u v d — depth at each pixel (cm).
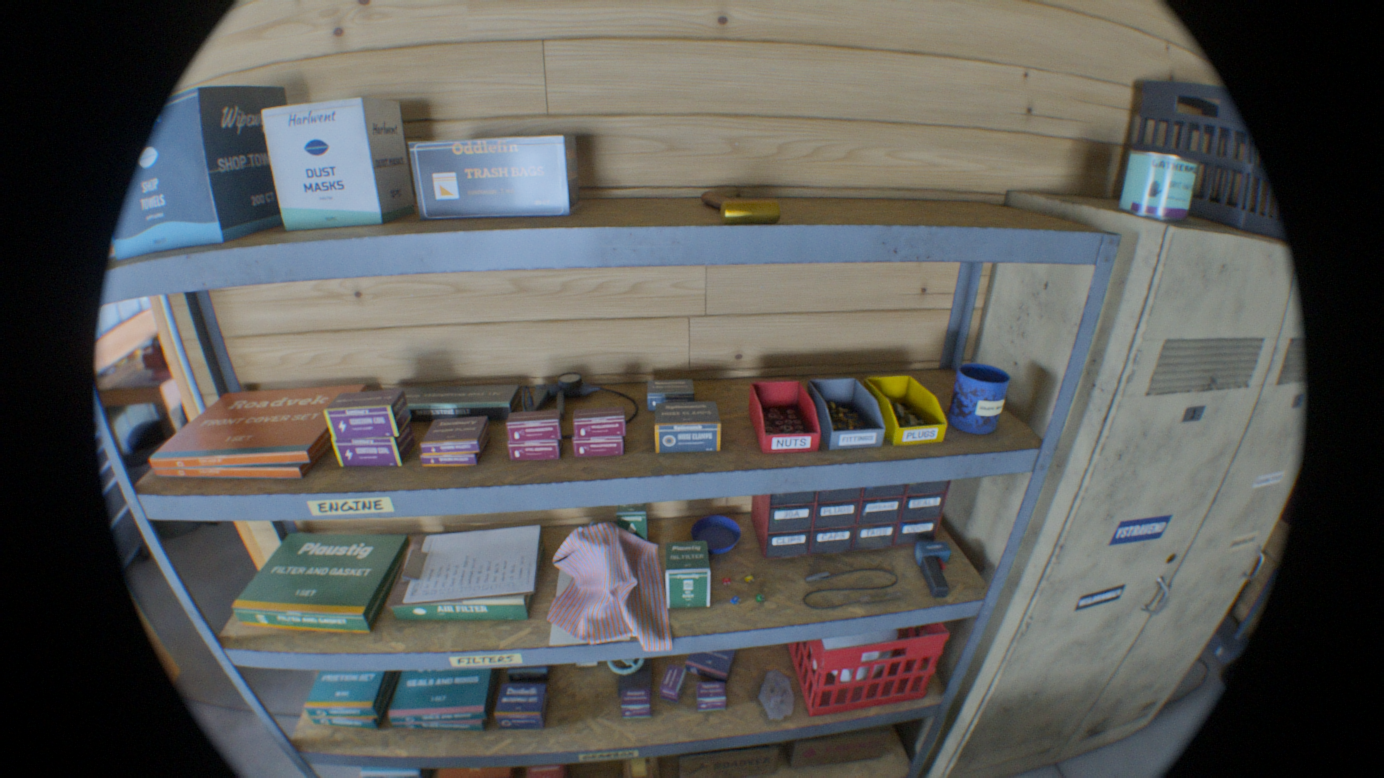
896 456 96.0
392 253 68.6
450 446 90.4
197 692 171.9
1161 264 77.8
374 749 119.7
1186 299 80.7
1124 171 115.9
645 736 128.2
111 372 239.5
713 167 106.0
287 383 114.0
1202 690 175.8
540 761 124.2
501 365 119.0
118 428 266.0
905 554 130.8
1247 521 113.3
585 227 70.6
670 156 104.1
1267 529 118.0
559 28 91.5
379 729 124.9
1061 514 103.2
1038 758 151.2
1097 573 109.7
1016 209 104.8
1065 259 81.2
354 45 87.4
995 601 116.9
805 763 156.6
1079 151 112.7
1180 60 104.3
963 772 145.6
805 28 96.4
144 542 233.4
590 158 102.4
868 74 101.3
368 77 90.3
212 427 92.6
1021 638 116.2
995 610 125.1
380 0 84.8
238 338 107.9
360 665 102.3
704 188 107.9
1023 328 113.1
